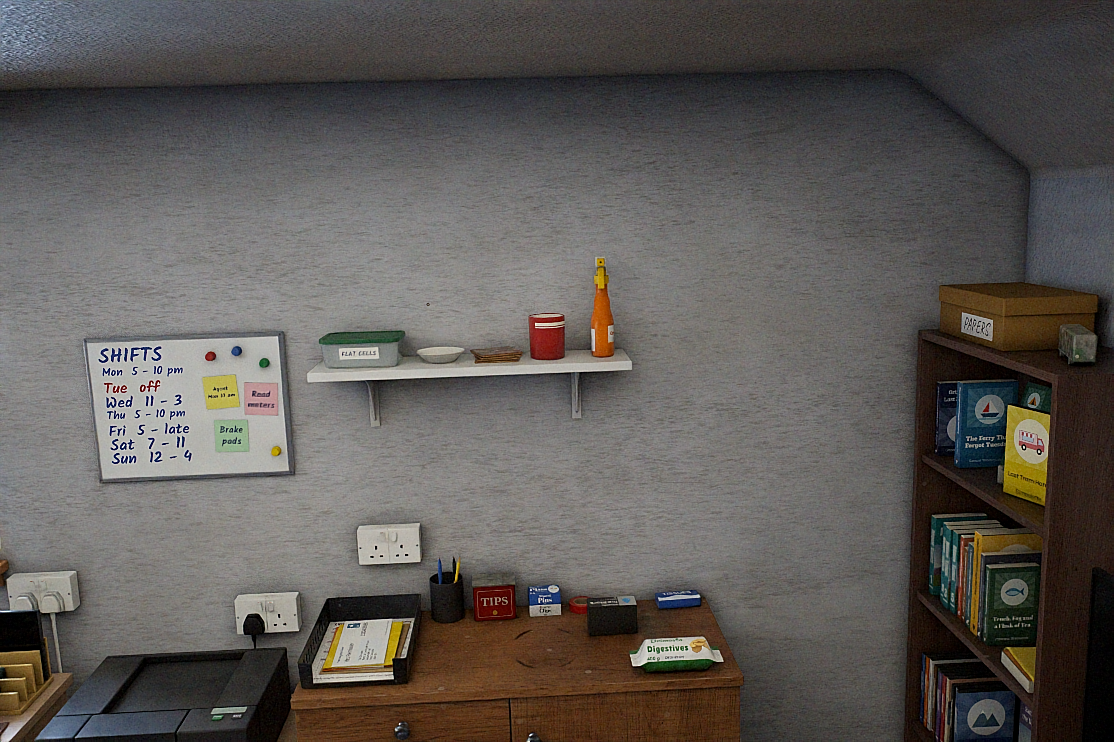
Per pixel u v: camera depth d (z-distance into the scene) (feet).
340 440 7.463
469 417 7.484
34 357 7.234
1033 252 7.380
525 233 7.262
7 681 6.761
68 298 7.172
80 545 7.501
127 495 7.452
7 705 6.669
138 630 7.644
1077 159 6.610
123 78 6.426
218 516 7.517
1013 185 7.388
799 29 5.261
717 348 7.490
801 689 8.026
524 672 6.670
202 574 7.591
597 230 7.286
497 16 4.617
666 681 6.506
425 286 7.292
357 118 7.056
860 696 8.064
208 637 7.683
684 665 6.550
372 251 7.227
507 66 6.403
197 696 6.902
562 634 7.229
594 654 6.900
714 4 4.481
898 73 7.199
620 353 7.214
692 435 7.600
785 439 7.645
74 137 6.978
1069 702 5.963
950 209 7.395
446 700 6.448
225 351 7.254
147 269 7.165
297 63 5.976
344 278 7.251
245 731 6.346
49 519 7.453
